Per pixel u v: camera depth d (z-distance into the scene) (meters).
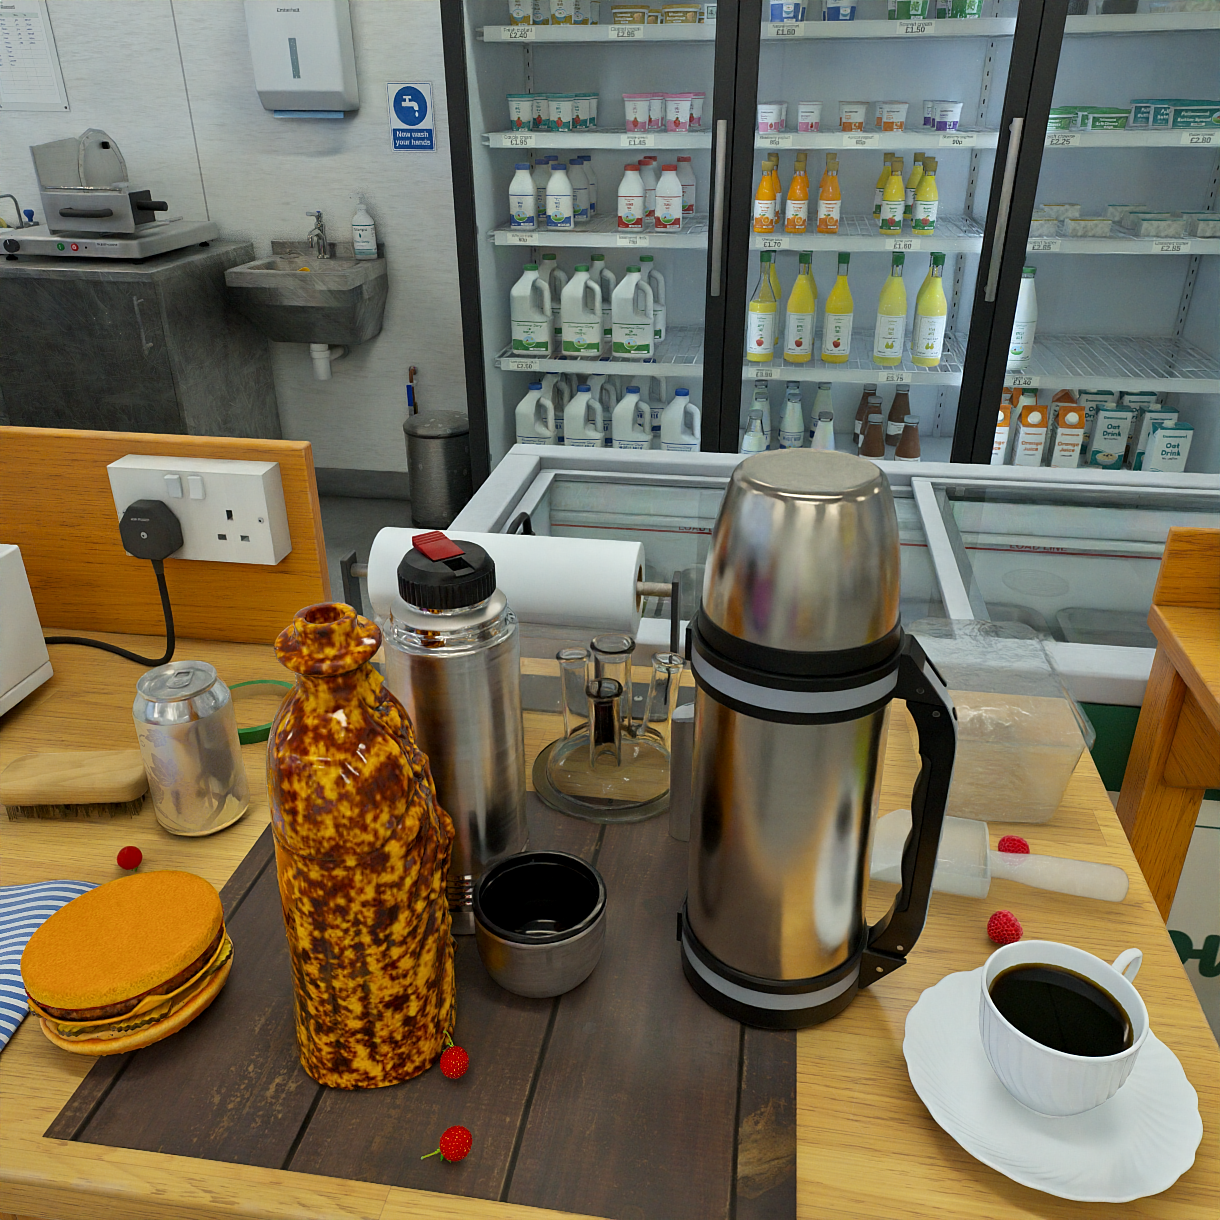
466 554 0.625
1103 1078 0.536
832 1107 0.585
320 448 3.964
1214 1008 1.203
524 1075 0.603
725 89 2.536
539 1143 0.565
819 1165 0.554
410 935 0.562
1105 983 0.583
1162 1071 0.589
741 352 2.803
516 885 0.688
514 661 0.642
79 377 3.319
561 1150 0.561
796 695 0.527
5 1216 0.634
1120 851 0.778
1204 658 0.830
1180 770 0.890
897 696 0.558
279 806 0.527
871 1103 0.587
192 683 0.766
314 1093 0.594
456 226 2.774
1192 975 1.188
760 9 2.458
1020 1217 0.530
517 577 0.888
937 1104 0.568
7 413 3.415
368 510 3.900
